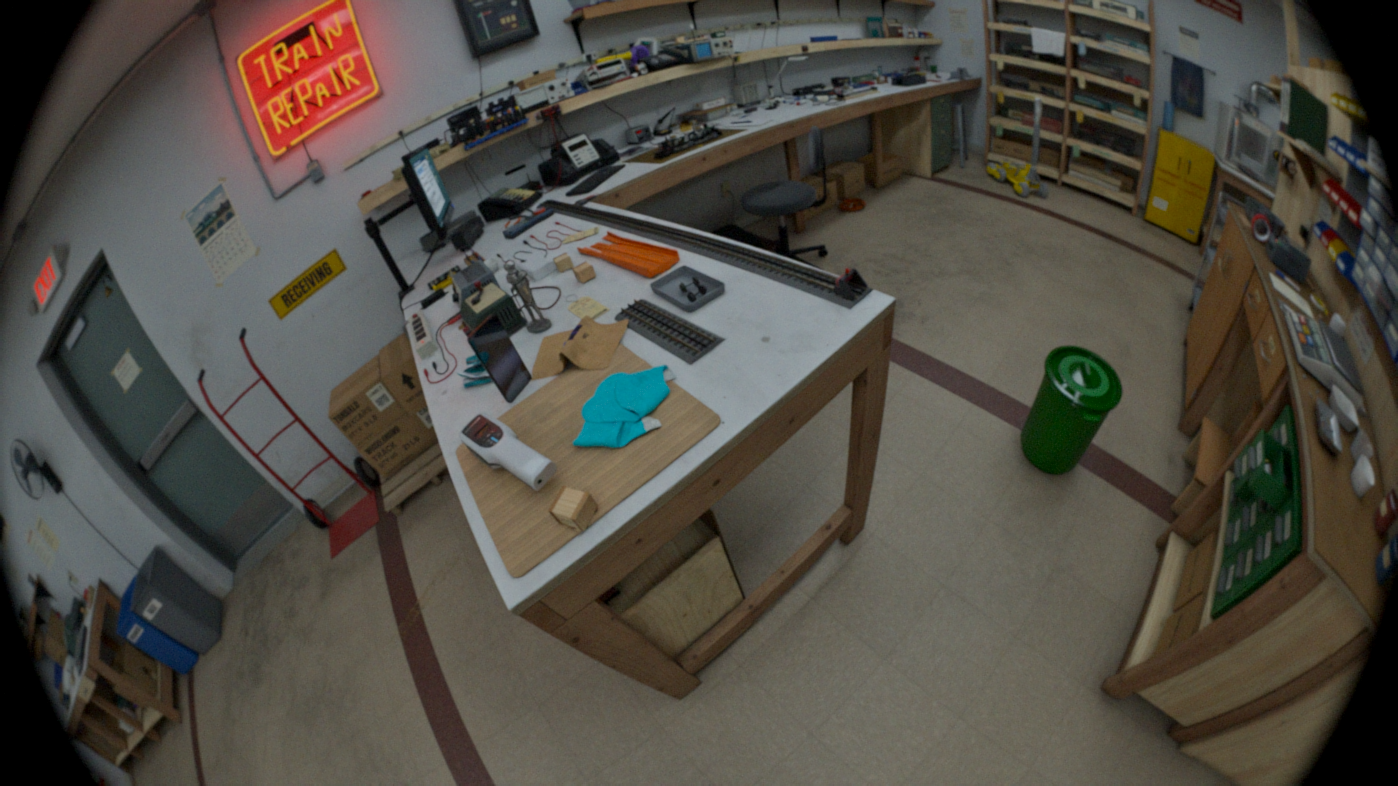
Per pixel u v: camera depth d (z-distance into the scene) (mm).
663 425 660
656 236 1170
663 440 639
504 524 582
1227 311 857
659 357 789
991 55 2746
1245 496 473
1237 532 461
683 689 1058
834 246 2773
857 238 2802
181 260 990
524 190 1857
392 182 1447
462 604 1450
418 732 1057
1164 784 360
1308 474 211
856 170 3225
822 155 1970
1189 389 1150
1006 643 970
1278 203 690
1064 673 825
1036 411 1283
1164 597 738
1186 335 1441
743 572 1378
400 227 1785
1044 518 1204
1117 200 2579
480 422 669
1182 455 1100
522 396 795
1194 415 1087
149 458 1128
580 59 1910
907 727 896
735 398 676
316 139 1288
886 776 809
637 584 826
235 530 1750
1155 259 2026
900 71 3560
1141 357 1520
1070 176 2892
